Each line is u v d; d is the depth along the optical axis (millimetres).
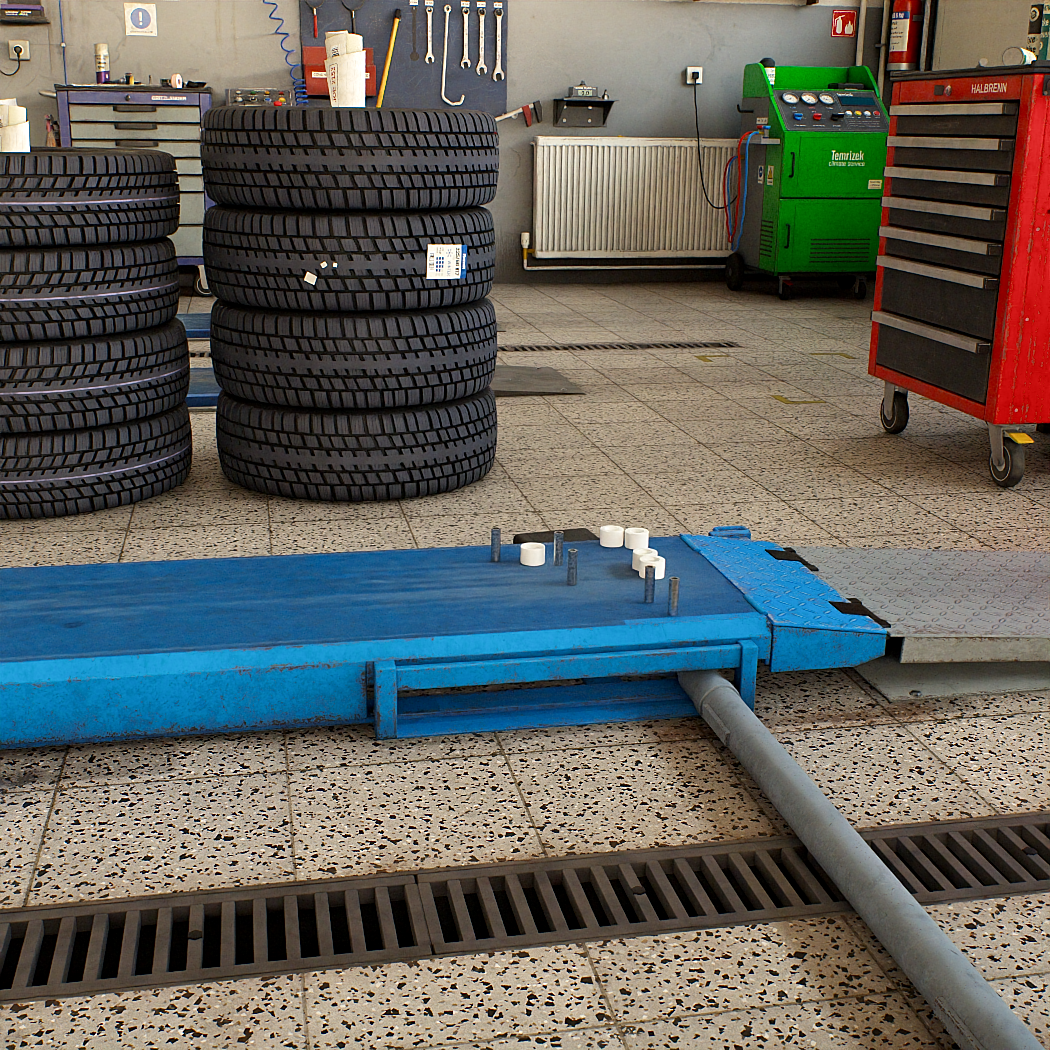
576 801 1752
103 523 2929
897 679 2148
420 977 1387
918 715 2024
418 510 3061
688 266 7575
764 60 6945
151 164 2951
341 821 1694
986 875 1604
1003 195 3159
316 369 2985
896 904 1415
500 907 1600
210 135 2995
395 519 2989
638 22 7210
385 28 6944
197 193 6507
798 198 6698
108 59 6623
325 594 2111
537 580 2190
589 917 1498
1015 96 3098
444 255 3004
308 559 2279
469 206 3075
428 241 2971
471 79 7100
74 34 6684
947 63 6922
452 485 3183
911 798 1772
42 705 1833
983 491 3290
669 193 7368
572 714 2004
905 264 3582
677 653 1979
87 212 2831
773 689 2111
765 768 1733
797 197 6679
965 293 3346
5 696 1819
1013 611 2234
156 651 1875
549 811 1726
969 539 2901
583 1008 1342
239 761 1849
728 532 2525
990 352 3250
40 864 1587
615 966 1409
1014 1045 1199
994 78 3181
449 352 3073
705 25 7284
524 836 1664
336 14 6878
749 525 2981
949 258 3415
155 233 2995
